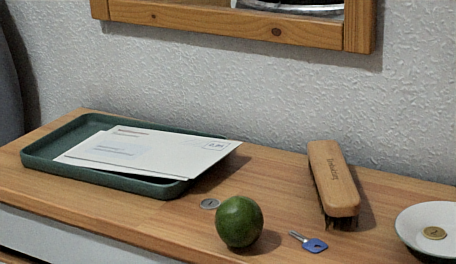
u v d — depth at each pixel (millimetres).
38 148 989
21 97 1192
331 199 769
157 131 1007
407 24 830
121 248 846
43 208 879
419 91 854
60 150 995
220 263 753
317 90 927
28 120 1260
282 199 850
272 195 860
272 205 838
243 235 729
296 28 887
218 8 944
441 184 865
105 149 969
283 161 941
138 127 1035
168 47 1030
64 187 904
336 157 859
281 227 794
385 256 734
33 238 933
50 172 935
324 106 931
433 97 847
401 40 841
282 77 948
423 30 822
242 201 735
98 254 874
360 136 920
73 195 883
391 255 735
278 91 960
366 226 788
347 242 761
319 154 869
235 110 1010
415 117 870
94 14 1054
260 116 991
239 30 932
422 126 869
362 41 846
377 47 860
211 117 1038
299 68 929
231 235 730
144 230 802
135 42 1059
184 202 855
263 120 991
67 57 1147
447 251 723
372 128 906
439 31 813
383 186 867
